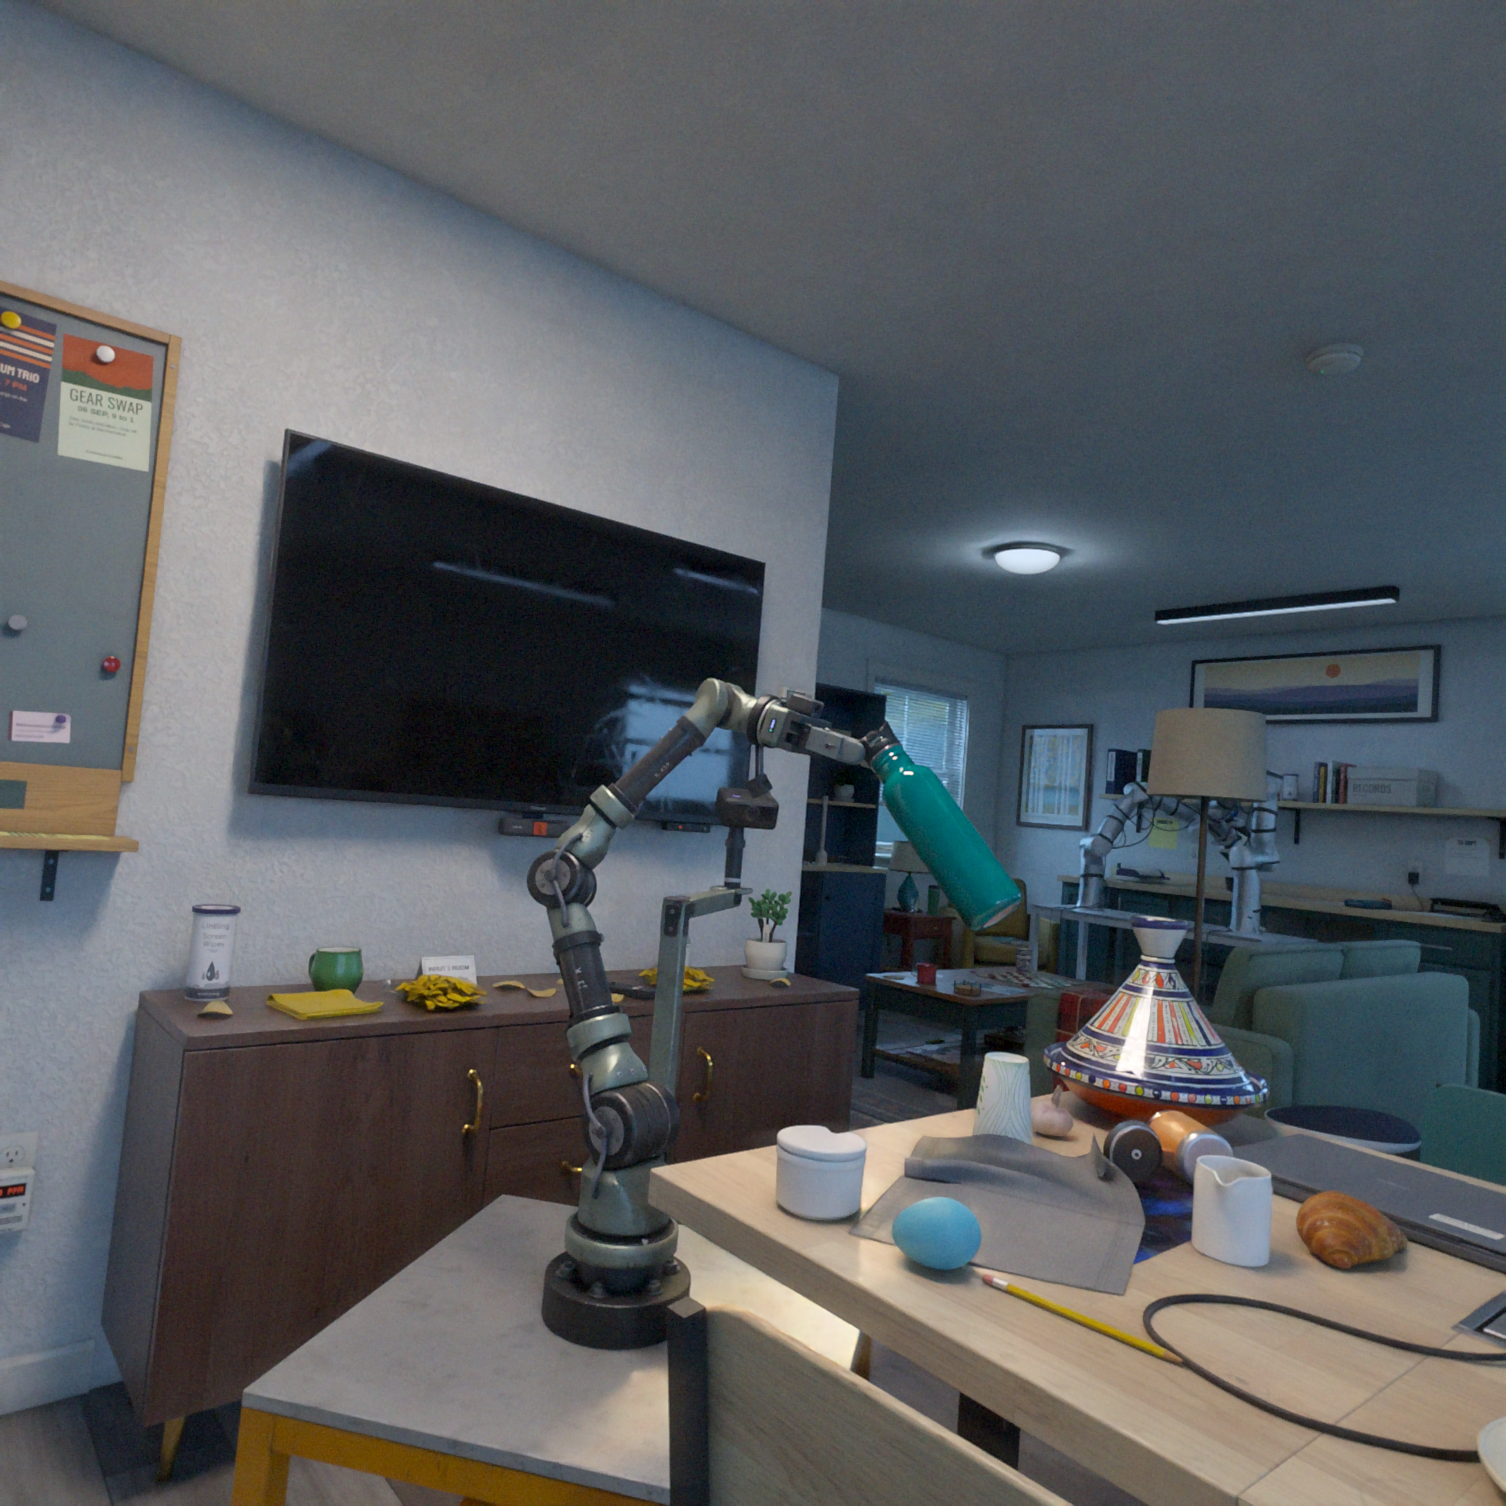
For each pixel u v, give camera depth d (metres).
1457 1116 1.617
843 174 2.149
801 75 1.874
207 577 2.040
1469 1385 0.819
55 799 1.871
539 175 2.237
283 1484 1.037
